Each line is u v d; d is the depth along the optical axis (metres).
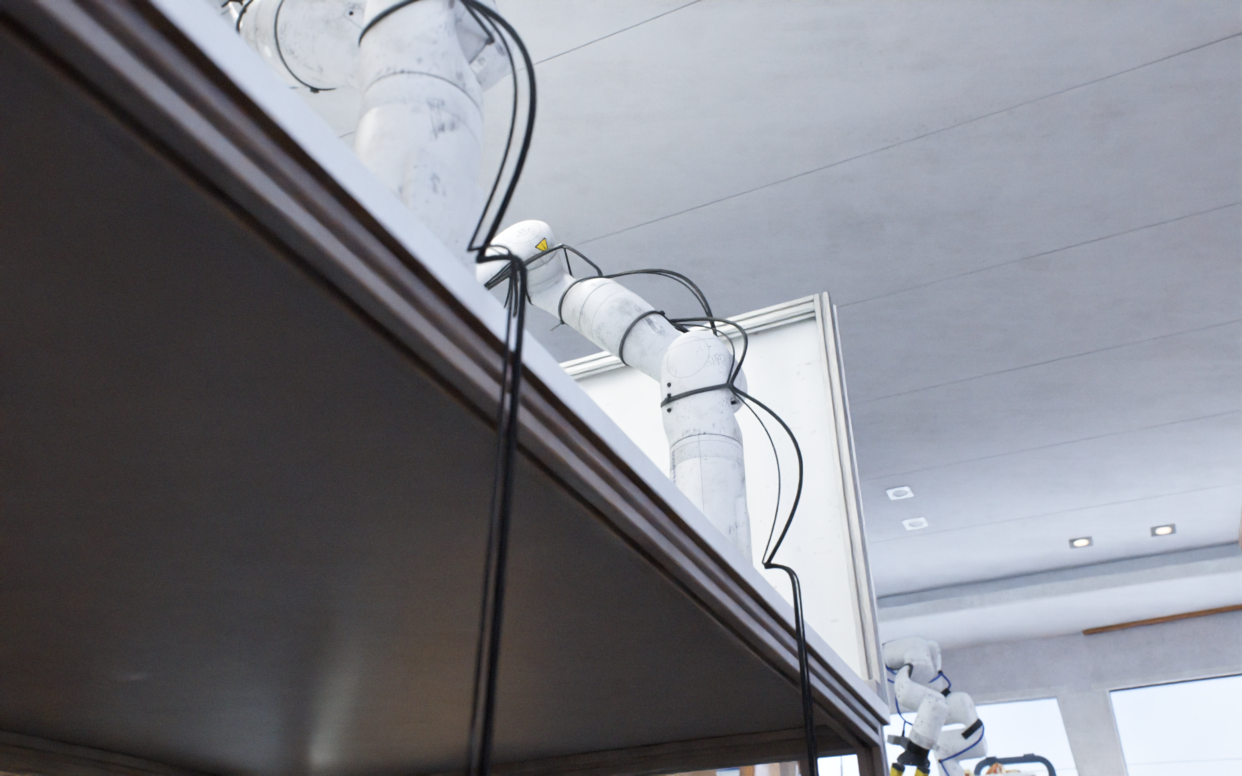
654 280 2.599
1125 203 2.381
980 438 3.283
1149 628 4.262
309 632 1.161
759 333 2.030
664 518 0.902
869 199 2.355
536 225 1.543
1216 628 4.131
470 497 0.877
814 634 1.252
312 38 0.916
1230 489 3.547
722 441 1.189
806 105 2.114
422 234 0.613
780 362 1.980
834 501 1.780
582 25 1.938
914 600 4.306
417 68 0.740
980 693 4.442
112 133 0.469
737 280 2.602
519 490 0.867
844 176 2.291
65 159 0.536
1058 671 4.361
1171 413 3.153
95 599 1.060
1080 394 3.066
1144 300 2.689
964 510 3.702
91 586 1.030
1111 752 4.143
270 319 0.654
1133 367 2.948
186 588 1.041
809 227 2.434
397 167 0.687
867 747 1.504
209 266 0.609
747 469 1.895
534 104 0.685
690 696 1.407
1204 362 2.928
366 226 0.580
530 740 1.603
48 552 0.958
